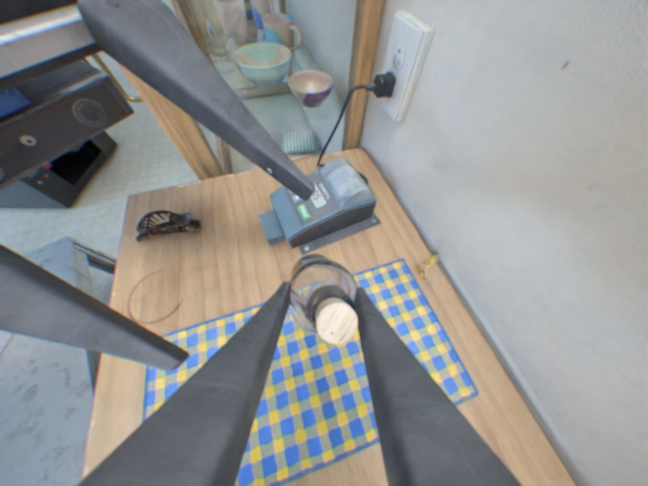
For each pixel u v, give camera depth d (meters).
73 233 1.235
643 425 0.182
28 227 1.249
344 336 0.075
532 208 0.221
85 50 0.091
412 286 0.346
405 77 0.317
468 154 0.275
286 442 0.248
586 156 0.173
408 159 0.394
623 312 0.176
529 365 0.271
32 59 0.076
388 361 0.058
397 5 0.320
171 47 0.086
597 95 0.159
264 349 0.060
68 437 0.390
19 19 0.072
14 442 0.384
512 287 0.265
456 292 0.366
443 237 0.360
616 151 0.157
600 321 0.192
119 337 0.058
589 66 0.159
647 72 0.136
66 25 0.078
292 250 0.376
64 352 0.458
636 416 0.185
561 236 0.204
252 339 0.062
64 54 0.087
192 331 0.306
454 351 0.300
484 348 0.304
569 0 0.159
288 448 0.246
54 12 0.077
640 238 0.157
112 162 1.535
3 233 1.225
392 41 0.323
